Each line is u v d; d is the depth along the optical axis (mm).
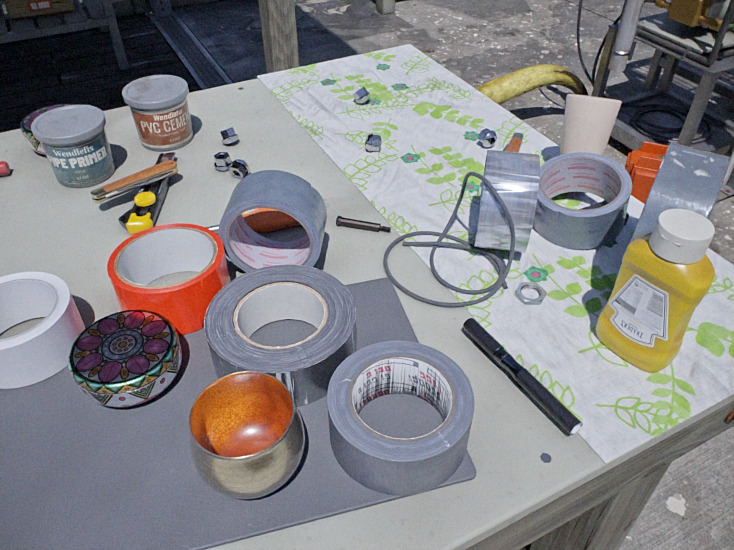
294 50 1942
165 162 768
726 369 557
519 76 2445
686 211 492
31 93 2885
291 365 496
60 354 546
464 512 458
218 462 415
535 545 985
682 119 2504
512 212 612
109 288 639
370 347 510
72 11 2929
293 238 700
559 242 682
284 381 498
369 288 634
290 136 872
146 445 497
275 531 447
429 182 783
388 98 957
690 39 2134
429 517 455
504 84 2432
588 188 726
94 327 538
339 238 700
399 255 677
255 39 3370
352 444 442
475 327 571
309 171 804
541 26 3507
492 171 617
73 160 747
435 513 457
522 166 618
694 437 592
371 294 627
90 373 500
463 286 639
